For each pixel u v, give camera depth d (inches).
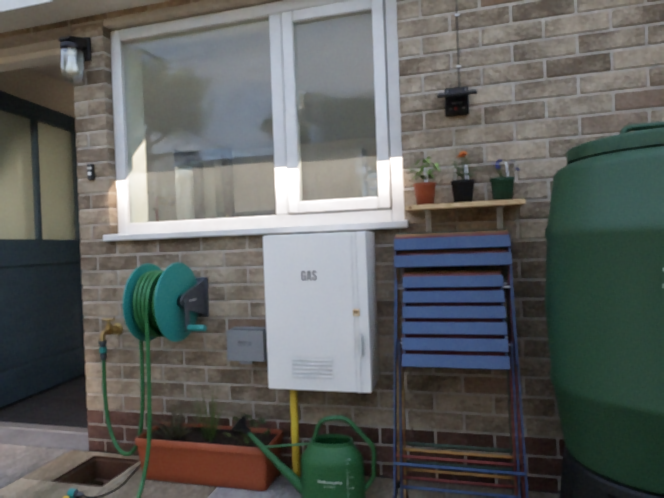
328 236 74.58
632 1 71.16
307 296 75.63
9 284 130.50
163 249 92.35
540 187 74.85
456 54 77.77
